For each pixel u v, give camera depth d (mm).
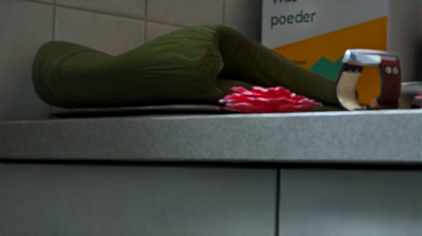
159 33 1373
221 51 1018
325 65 1387
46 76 1099
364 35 1350
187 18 1412
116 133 937
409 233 754
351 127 759
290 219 832
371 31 1343
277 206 845
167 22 1384
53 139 999
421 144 717
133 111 1033
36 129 1019
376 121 744
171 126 888
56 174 1041
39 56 1132
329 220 805
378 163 744
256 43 1040
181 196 918
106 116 1101
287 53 1429
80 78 1047
